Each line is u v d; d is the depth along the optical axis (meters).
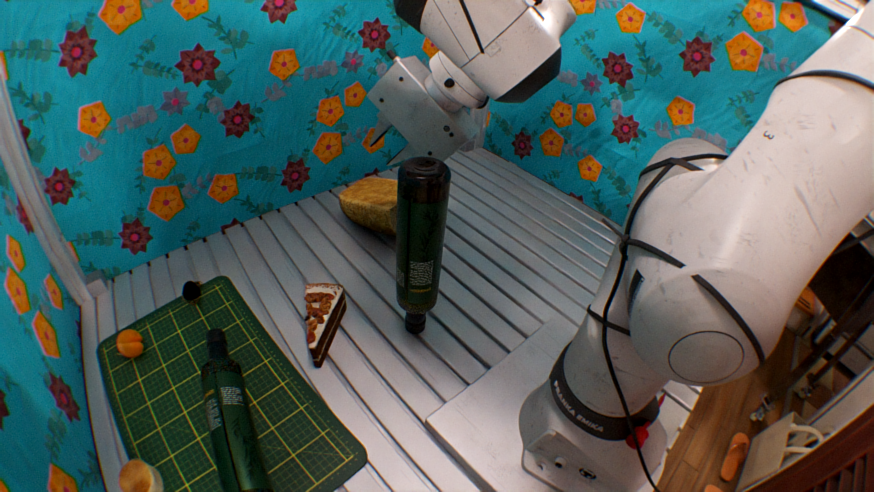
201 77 0.546
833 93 0.131
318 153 0.817
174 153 0.580
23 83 0.298
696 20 0.564
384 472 0.411
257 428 0.426
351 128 0.842
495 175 1.021
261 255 0.703
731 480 1.004
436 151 0.497
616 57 0.732
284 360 0.517
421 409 0.488
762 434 1.067
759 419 1.131
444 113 0.464
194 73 0.533
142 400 0.411
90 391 0.392
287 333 0.560
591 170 0.901
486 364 0.561
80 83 0.384
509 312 0.643
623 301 0.318
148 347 0.483
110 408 0.394
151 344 0.489
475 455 0.425
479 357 0.569
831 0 0.322
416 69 0.468
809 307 1.524
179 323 0.533
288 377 0.496
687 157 0.242
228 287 0.612
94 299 0.531
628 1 0.651
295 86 0.690
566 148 0.932
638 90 0.726
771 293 0.146
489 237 0.805
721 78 0.577
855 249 0.813
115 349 0.462
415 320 0.566
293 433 0.431
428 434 0.471
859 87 0.115
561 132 0.925
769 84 0.505
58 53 0.327
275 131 0.713
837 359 1.091
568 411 0.361
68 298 0.466
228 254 0.681
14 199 0.328
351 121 0.832
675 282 0.171
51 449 0.223
